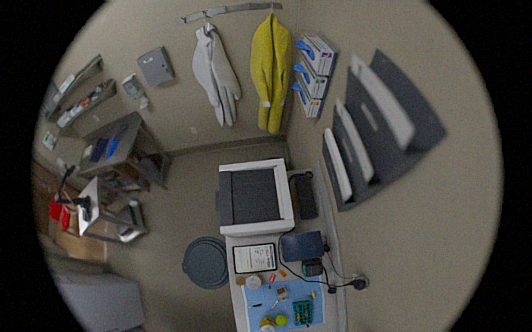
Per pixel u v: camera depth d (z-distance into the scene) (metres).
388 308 0.332
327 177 0.918
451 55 0.095
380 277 0.421
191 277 1.134
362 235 0.571
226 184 0.833
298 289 0.787
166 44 0.807
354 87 0.400
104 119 1.185
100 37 0.430
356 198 0.526
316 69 0.608
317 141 1.008
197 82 1.219
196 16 0.679
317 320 0.694
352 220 0.655
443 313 0.111
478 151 0.103
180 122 1.613
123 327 0.754
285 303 0.753
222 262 1.190
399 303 0.289
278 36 0.850
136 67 0.872
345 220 0.724
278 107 1.386
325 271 0.821
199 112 1.548
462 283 0.097
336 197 0.688
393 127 0.277
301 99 0.918
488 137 0.072
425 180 0.263
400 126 0.248
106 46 0.541
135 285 1.316
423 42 0.149
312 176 1.058
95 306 0.559
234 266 0.835
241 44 0.974
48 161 0.592
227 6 0.663
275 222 0.752
